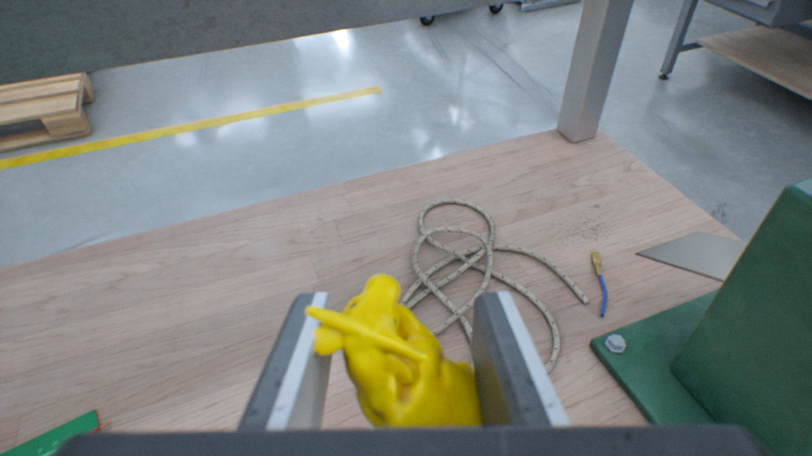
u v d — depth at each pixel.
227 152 2.214
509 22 3.262
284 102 2.530
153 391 0.426
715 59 2.846
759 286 0.321
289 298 0.497
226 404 0.416
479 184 0.627
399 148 2.229
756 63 2.363
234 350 0.454
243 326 0.473
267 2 0.436
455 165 0.656
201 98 2.565
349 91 2.608
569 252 0.540
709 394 0.387
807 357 0.304
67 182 2.065
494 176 0.638
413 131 2.328
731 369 0.361
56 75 0.410
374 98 2.554
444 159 0.666
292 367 0.098
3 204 1.966
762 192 1.988
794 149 2.200
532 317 0.478
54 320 0.480
